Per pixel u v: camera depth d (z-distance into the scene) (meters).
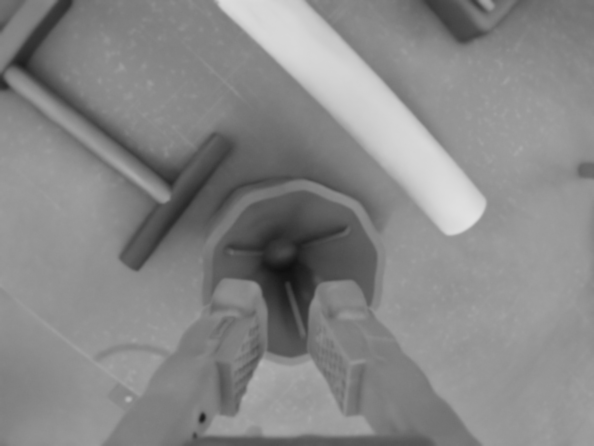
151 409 0.095
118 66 0.195
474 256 0.250
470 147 0.239
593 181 0.264
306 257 0.214
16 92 0.186
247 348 0.128
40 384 1.113
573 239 0.266
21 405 1.108
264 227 0.195
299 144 0.219
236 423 0.235
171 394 0.102
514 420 0.280
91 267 0.206
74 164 0.197
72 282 0.205
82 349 0.211
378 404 0.108
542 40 0.240
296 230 0.205
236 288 0.140
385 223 0.235
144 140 0.203
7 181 0.191
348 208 0.177
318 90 0.173
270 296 0.203
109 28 0.191
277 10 0.158
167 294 0.216
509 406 0.276
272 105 0.213
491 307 0.259
